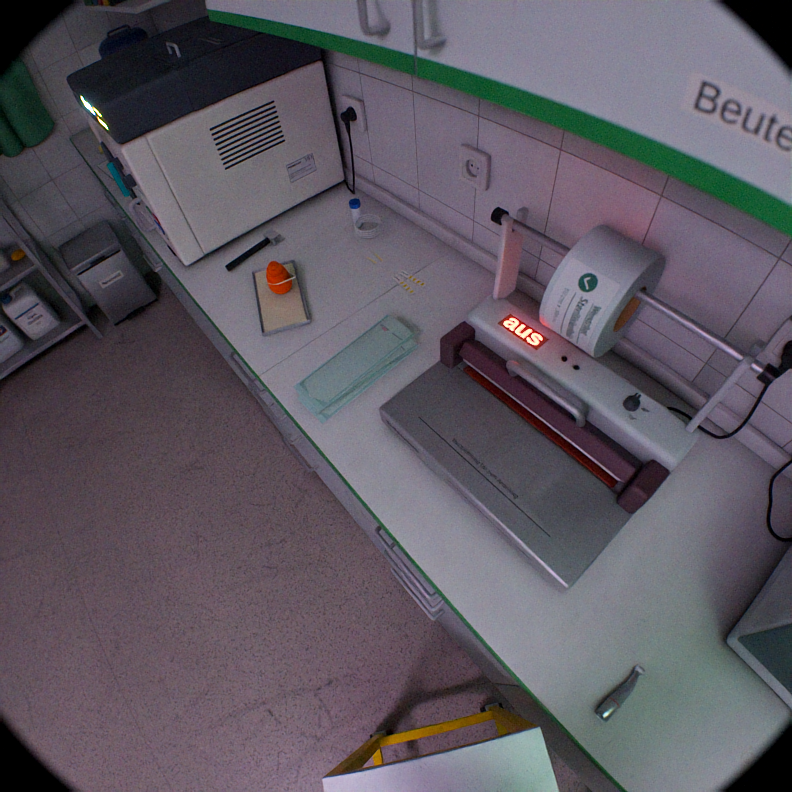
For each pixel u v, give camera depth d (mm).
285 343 1024
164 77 867
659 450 643
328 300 1090
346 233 1233
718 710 560
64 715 1358
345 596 1548
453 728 1135
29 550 1724
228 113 1005
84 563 1680
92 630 1531
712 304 700
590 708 588
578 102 356
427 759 672
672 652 615
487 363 793
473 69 416
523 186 874
